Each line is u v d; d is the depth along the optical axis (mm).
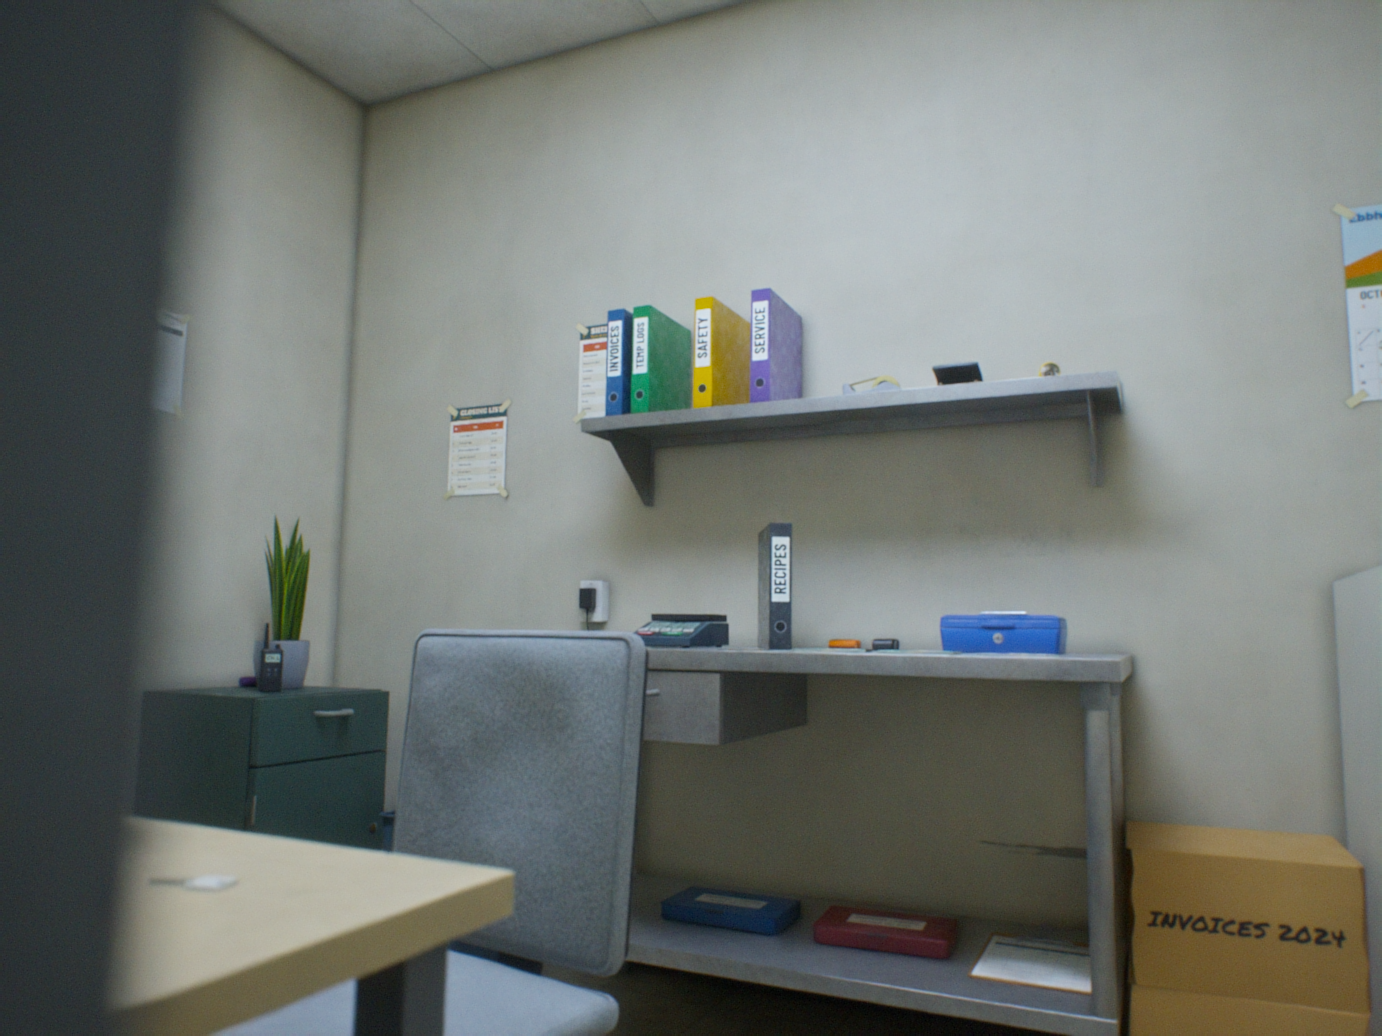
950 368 2318
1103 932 1702
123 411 57
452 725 1438
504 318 3120
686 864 2657
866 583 2534
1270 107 2255
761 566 2446
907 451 2527
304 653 2845
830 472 2608
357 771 2739
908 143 2617
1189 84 2335
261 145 3070
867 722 2493
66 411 54
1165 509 2257
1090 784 1740
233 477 2934
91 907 54
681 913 2232
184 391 61
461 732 1428
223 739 2495
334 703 2673
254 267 3030
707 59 2910
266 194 3081
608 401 2608
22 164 52
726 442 2739
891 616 2497
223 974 451
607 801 1270
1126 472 2301
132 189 58
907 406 2417
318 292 3261
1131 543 2280
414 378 3250
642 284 2918
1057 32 2482
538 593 2952
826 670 1931
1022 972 1910
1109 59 2420
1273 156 2242
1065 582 2331
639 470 2774
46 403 53
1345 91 2194
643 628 2409
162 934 505
